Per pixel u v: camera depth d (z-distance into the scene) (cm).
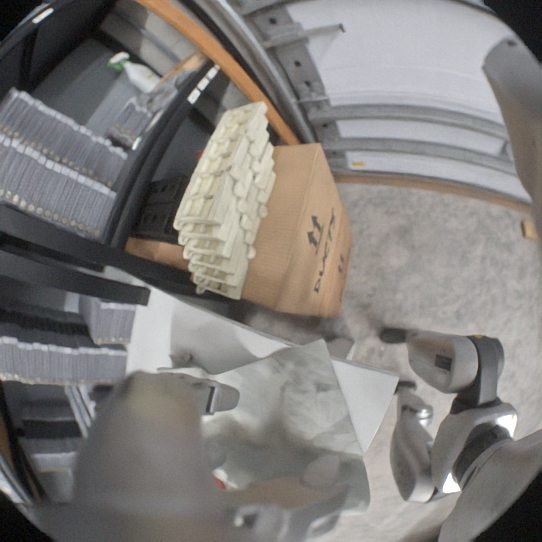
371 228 94.6
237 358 28.5
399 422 35.7
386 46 31.3
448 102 38.2
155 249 47.5
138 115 39.0
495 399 11.5
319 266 53.7
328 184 49.2
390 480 52.6
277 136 77.4
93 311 39.3
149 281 90.3
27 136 17.2
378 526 38.0
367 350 82.2
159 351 37.4
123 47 37.6
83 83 38.0
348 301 92.4
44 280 22.5
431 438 23.4
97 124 51.9
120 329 41.7
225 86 72.4
